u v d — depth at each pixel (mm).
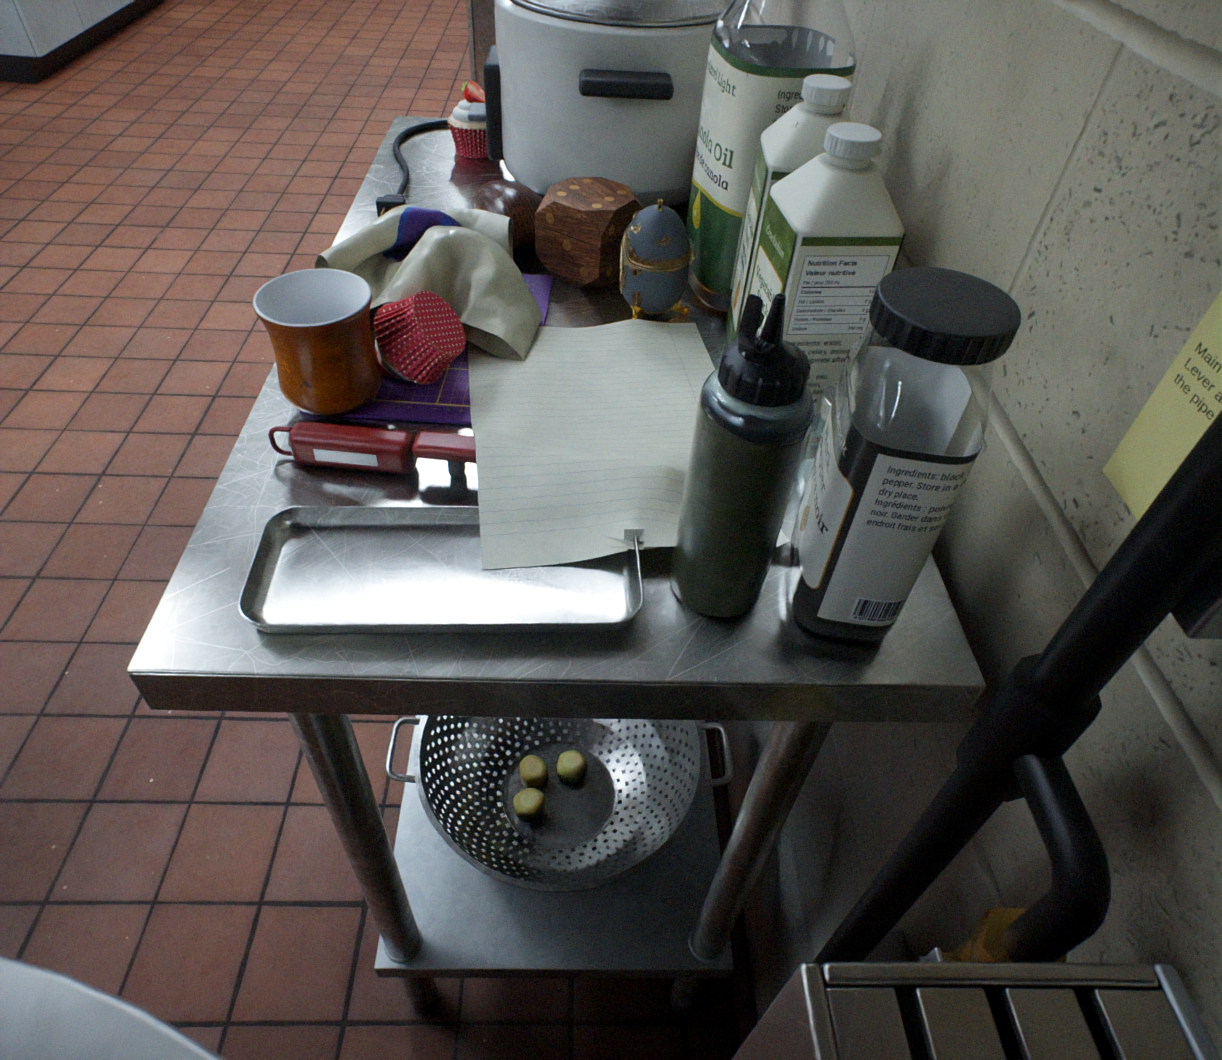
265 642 468
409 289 640
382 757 1404
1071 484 430
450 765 1050
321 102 3725
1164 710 359
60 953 1160
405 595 496
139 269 2557
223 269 2583
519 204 789
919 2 637
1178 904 349
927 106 617
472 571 513
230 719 1441
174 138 3331
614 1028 1126
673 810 1005
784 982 937
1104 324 406
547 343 700
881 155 707
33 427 1984
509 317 679
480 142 983
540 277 783
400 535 532
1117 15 406
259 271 2585
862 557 435
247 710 480
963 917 531
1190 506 263
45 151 3164
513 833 1044
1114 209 402
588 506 538
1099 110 416
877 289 380
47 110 3467
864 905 527
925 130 619
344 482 568
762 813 690
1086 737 412
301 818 1318
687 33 756
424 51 4370
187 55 4107
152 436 1982
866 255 512
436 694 470
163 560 1699
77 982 104
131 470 1891
